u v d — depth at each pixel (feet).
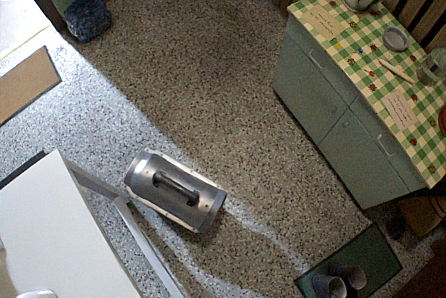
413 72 4.169
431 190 5.979
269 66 7.247
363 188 5.586
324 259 6.086
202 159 6.697
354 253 6.079
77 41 7.569
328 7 4.469
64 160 3.686
